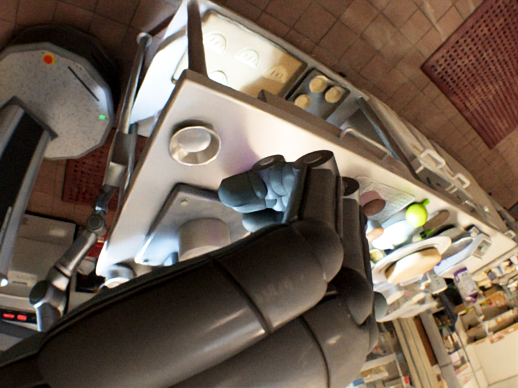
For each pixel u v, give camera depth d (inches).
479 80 64.46
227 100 17.69
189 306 2.34
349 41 52.54
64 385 2.01
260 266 2.51
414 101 67.86
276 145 21.57
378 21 49.72
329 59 55.21
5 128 33.84
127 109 31.39
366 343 3.34
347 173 25.93
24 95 36.92
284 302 2.48
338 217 3.33
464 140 84.56
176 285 2.46
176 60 40.33
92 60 38.05
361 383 35.66
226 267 2.55
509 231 65.01
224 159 21.65
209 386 2.41
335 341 2.86
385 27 50.90
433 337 61.47
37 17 36.48
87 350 2.13
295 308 2.56
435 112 72.24
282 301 2.47
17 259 60.71
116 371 2.11
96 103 41.77
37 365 2.13
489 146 89.71
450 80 63.30
